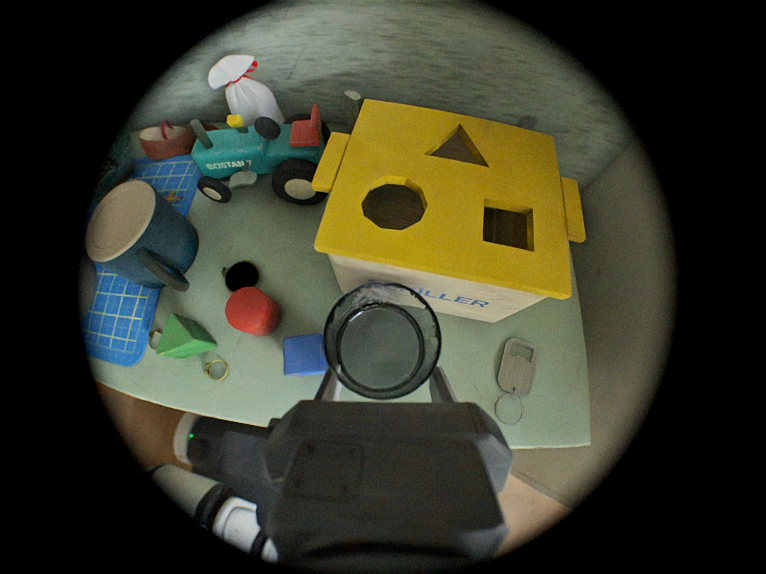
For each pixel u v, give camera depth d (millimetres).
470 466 96
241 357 256
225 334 263
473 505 80
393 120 216
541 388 250
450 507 79
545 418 240
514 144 210
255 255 295
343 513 77
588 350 402
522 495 815
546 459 457
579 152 368
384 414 122
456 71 289
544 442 232
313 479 91
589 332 405
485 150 206
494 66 275
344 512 77
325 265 292
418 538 65
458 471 94
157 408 888
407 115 219
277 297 278
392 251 172
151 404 891
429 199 187
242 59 236
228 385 246
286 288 282
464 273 168
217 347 258
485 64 275
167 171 335
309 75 309
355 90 326
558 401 245
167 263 252
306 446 106
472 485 87
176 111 358
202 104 349
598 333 384
